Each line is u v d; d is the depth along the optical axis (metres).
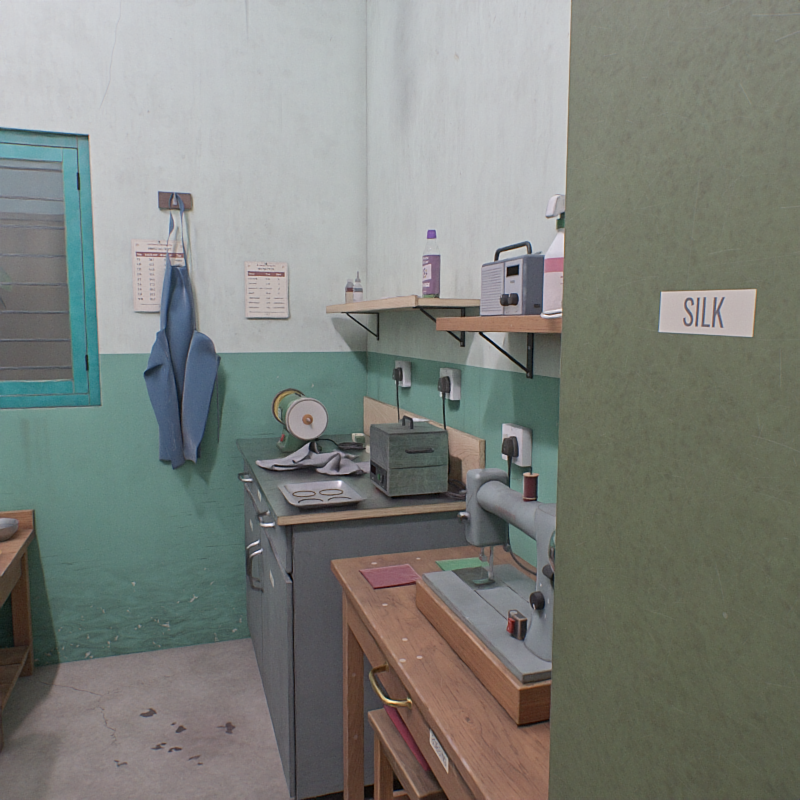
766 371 0.430
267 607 2.123
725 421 0.463
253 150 2.690
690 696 0.504
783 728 0.426
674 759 0.523
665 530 0.524
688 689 0.506
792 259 0.409
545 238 1.495
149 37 2.535
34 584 2.613
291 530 1.709
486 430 1.813
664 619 0.529
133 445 2.670
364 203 2.848
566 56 1.394
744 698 0.455
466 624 1.130
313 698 1.757
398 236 2.467
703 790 0.494
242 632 2.882
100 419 2.623
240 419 2.786
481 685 1.057
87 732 2.219
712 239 0.469
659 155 0.518
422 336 2.260
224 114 2.643
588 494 0.622
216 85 2.624
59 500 2.609
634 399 0.555
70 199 2.538
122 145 2.546
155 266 2.616
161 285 2.629
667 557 0.523
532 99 1.529
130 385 2.643
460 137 1.914
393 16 2.443
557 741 0.688
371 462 1.954
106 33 2.491
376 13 2.638
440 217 2.076
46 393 2.583
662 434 0.524
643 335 0.542
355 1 2.750
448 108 1.990
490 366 1.777
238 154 2.675
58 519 2.615
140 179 2.577
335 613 1.750
